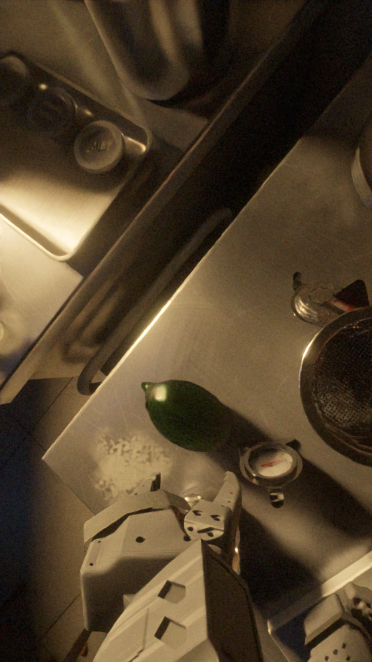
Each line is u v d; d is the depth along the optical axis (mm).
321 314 288
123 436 368
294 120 604
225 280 361
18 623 1261
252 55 378
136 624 107
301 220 351
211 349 358
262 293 352
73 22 430
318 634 248
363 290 297
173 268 492
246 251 360
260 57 376
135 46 320
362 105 349
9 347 405
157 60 332
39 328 400
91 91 415
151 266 535
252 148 538
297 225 352
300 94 546
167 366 365
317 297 316
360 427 322
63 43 430
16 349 403
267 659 320
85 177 404
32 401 1329
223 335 357
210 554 119
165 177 386
